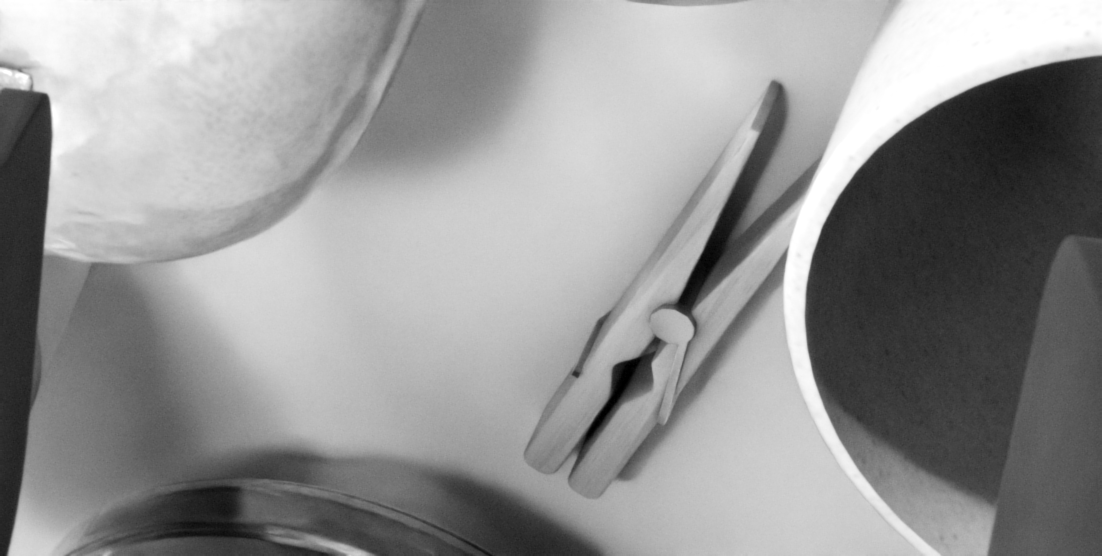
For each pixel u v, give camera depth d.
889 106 0.276
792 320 0.296
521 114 0.399
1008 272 0.340
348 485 0.457
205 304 0.442
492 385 0.433
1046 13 0.268
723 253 0.402
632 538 0.445
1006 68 0.268
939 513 0.313
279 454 0.458
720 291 0.393
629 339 0.404
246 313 0.440
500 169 0.406
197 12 0.319
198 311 0.443
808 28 0.375
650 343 0.418
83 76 0.320
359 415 0.447
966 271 0.335
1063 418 0.123
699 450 0.429
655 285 0.396
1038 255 0.345
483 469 0.446
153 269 0.440
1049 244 0.347
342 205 0.420
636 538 0.445
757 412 0.420
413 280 0.425
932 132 0.337
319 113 0.334
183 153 0.328
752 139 0.375
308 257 0.429
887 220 0.322
